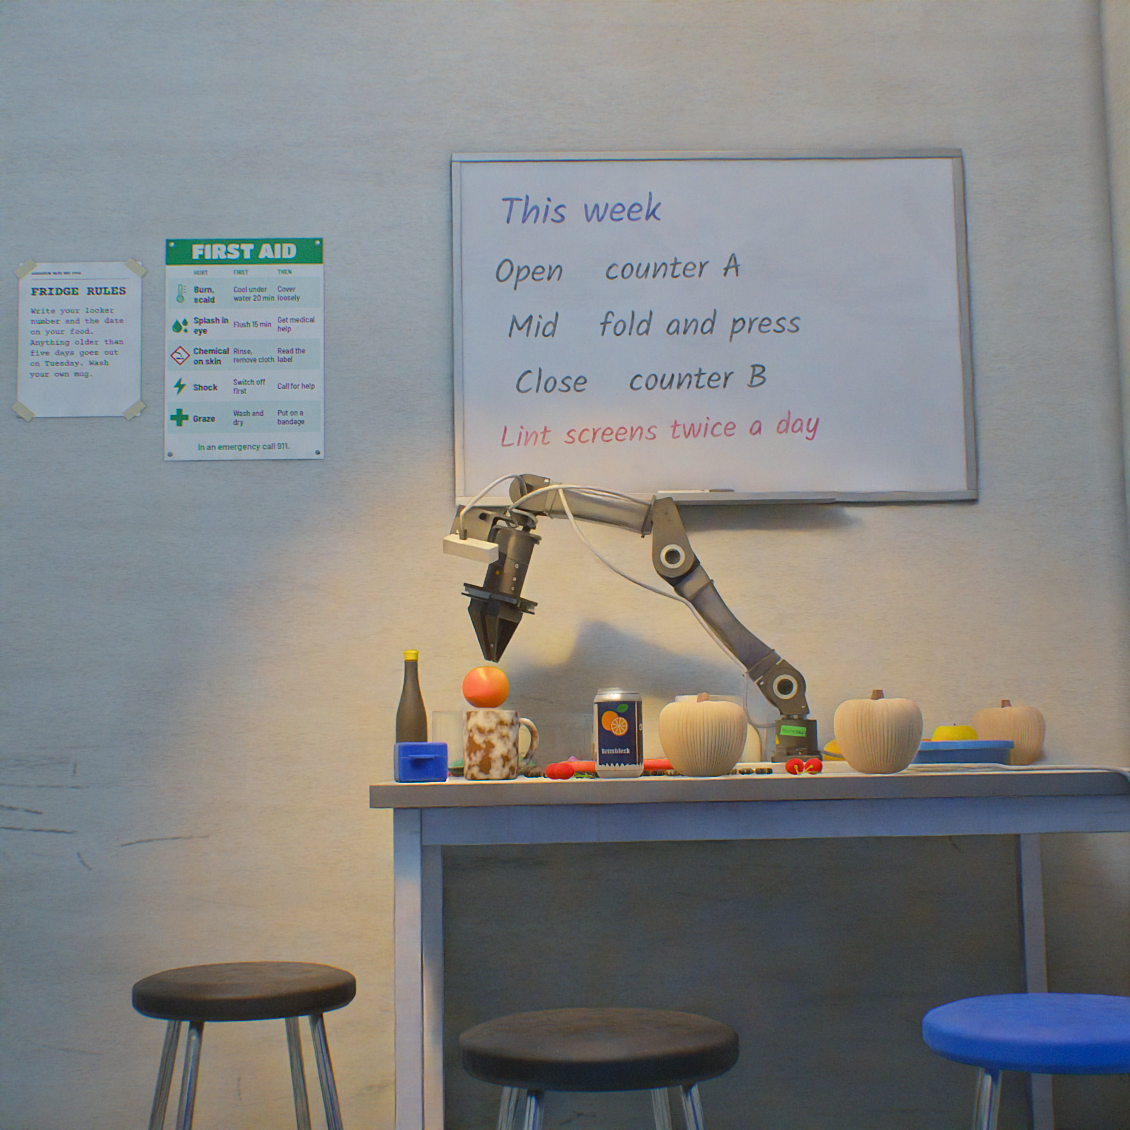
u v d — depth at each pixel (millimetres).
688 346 3044
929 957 2947
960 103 3120
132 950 2914
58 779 2943
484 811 2258
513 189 3068
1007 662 3007
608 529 3016
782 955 2941
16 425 3010
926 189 3087
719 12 3127
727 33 3123
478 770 2364
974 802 2275
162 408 3020
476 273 3049
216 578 2989
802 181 3083
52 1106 2882
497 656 2723
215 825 2941
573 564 3007
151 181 3065
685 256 3062
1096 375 3069
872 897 2956
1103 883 2968
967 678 3002
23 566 2982
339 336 3042
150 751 2952
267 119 3083
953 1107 2919
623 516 2674
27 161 3063
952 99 3120
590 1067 1845
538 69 3107
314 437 3018
